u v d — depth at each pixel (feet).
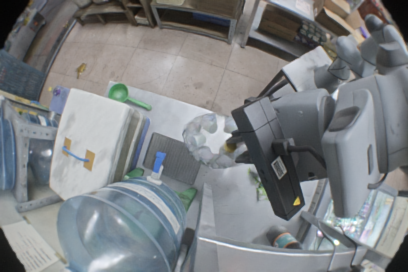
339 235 1.320
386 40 0.480
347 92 0.367
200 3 3.655
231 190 2.427
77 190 1.615
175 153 2.389
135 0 4.085
